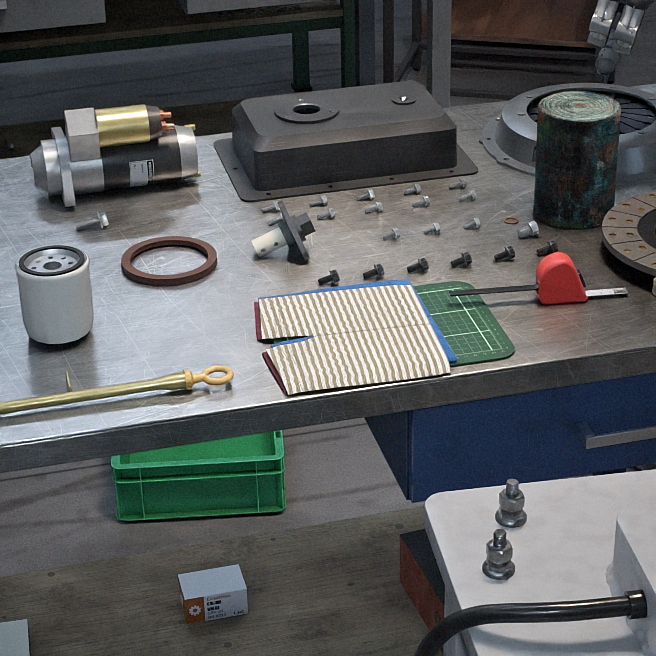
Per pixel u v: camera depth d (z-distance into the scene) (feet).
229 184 6.868
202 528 9.461
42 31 12.937
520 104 7.216
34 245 6.400
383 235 6.372
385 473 9.912
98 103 15.328
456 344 5.639
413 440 5.689
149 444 5.308
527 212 6.572
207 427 5.333
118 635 7.636
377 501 9.660
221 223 6.540
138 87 15.671
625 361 5.628
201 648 7.544
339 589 7.900
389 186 6.818
